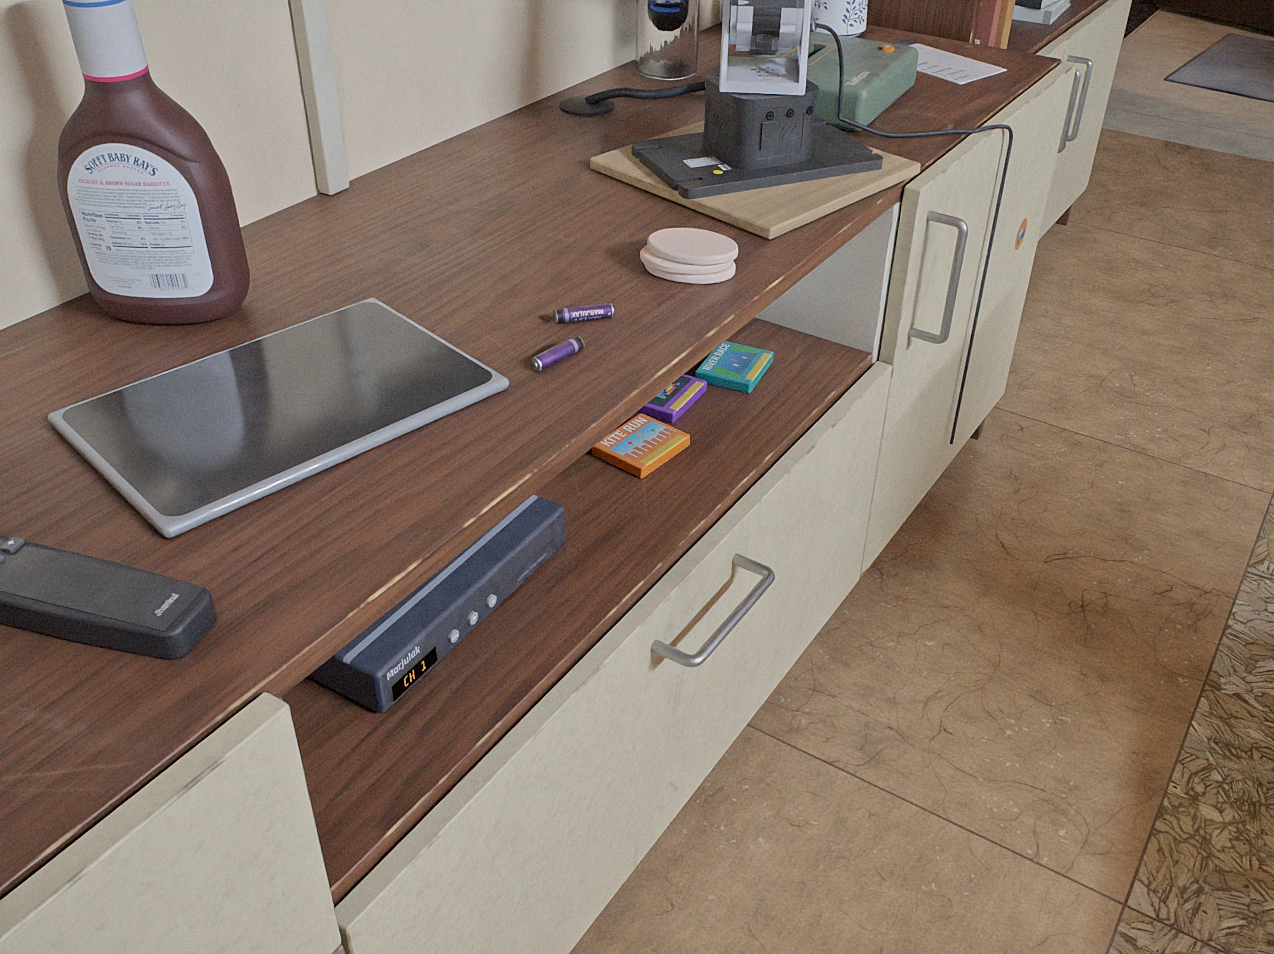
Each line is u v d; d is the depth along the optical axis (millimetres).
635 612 904
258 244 985
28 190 845
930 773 1259
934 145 1212
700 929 1102
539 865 878
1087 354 2010
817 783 1245
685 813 1210
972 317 1437
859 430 1198
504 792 791
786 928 1104
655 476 1033
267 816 582
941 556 1558
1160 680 1379
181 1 899
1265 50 3537
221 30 937
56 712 559
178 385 783
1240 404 1887
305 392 779
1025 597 1495
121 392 775
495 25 1209
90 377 807
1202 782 1257
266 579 640
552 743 829
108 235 819
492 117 1252
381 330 850
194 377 792
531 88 1292
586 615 885
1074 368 1970
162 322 860
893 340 1212
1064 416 1847
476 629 870
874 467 1288
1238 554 1574
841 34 1518
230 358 814
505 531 899
